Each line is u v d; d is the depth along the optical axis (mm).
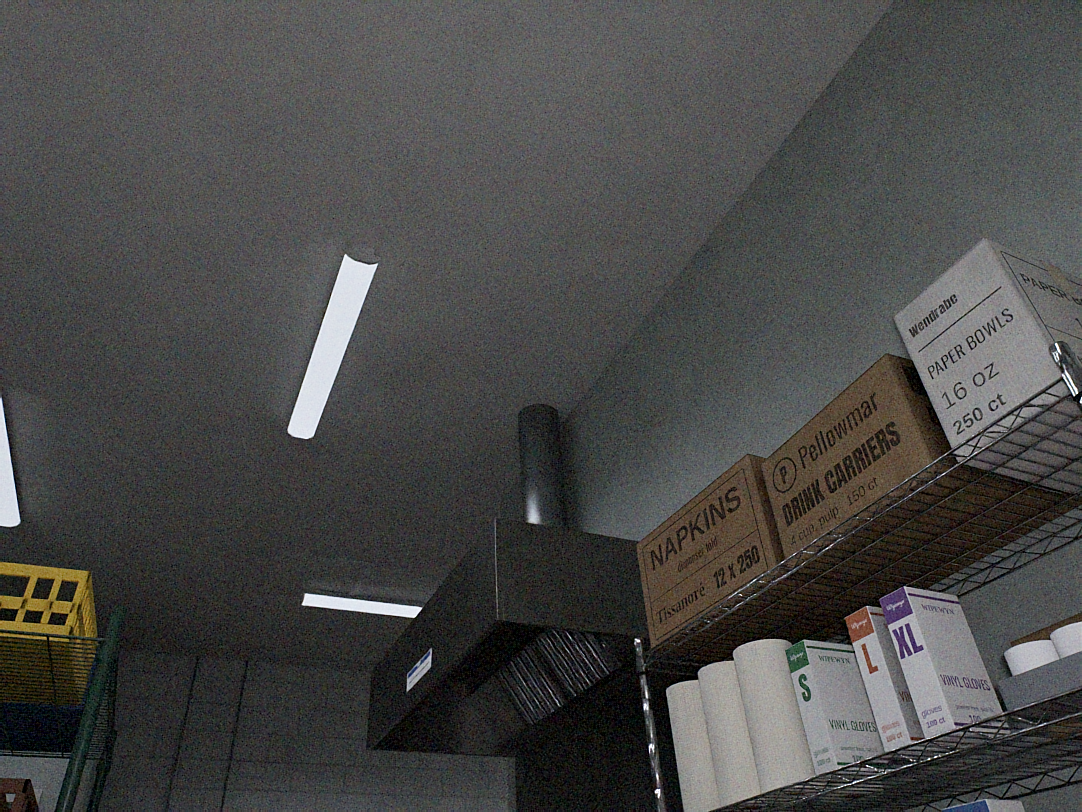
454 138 2569
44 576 1461
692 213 2873
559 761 3185
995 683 1573
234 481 4171
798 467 1604
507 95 2456
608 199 2802
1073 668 1017
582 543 2531
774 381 2422
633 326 3352
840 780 1395
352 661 6480
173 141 2523
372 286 3083
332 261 2968
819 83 2479
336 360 3306
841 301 2219
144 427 3745
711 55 2385
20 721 1770
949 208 1931
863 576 1615
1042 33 1789
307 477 4177
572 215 2852
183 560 4870
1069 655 1025
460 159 2635
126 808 5458
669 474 2873
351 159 2612
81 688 1607
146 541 4649
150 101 2409
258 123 2488
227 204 2732
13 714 1729
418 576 5235
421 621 2961
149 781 5604
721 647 1917
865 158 2251
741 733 1602
